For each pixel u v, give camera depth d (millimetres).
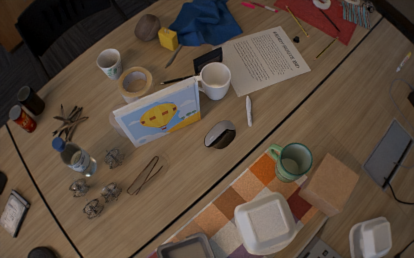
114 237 789
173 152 883
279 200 746
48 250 740
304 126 907
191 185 846
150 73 930
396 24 2049
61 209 817
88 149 890
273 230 719
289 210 771
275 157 835
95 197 833
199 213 812
